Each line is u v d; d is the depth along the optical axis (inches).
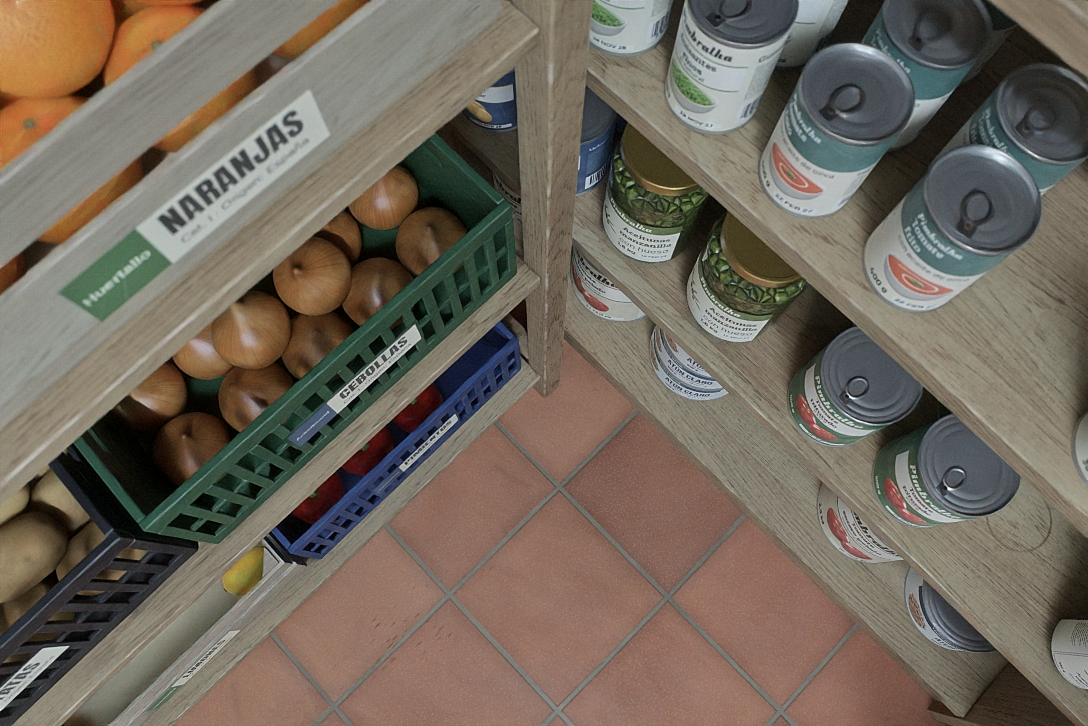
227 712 49.24
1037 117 20.56
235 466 27.07
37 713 29.77
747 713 49.35
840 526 44.63
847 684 49.78
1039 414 22.81
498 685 49.75
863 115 20.53
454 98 18.69
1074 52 12.97
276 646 50.28
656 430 53.89
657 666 50.07
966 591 33.72
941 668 45.55
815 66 20.89
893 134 20.23
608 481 53.02
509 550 51.87
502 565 51.62
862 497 34.74
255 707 49.33
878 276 23.14
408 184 33.08
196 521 28.46
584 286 48.20
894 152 24.94
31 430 16.62
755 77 22.44
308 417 28.67
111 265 15.20
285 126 16.02
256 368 30.27
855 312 23.93
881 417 31.02
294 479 32.12
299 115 16.09
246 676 49.80
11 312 14.16
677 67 23.44
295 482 32.09
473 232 28.03
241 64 13.97
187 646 45.17
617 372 50.01
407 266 32.66
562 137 24.14
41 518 28.63
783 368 36.22
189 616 45.59
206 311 17.47
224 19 12.95
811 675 49.92
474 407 48.05
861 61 20.95
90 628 28.72
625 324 50.81
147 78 12.68
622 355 50.29
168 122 13.70
